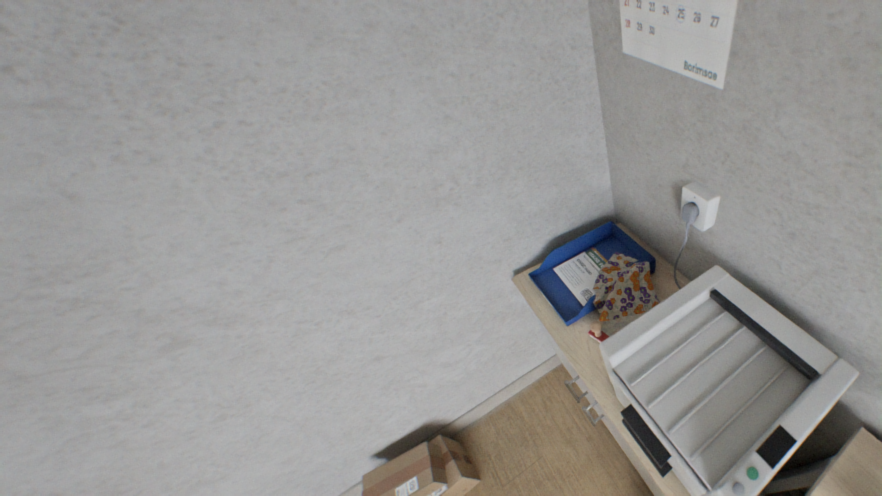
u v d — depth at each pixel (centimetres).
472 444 131.0
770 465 44.5
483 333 107.4
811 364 54.5
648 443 51.5
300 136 51.5
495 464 126.2
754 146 52.2
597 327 75.5
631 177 88.9
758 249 64.2
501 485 121.6
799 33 38.8
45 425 53.9
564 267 95.9
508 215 84.9
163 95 41.4
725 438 50.8
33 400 51.2
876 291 48.8
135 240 47.5
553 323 84.2
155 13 37.6
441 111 61.3
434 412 117.3
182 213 48.7
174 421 65.7
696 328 63.9
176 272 52.3
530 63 65.7
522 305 111.0
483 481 122.5
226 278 56.7
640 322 60.1
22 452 54.2
